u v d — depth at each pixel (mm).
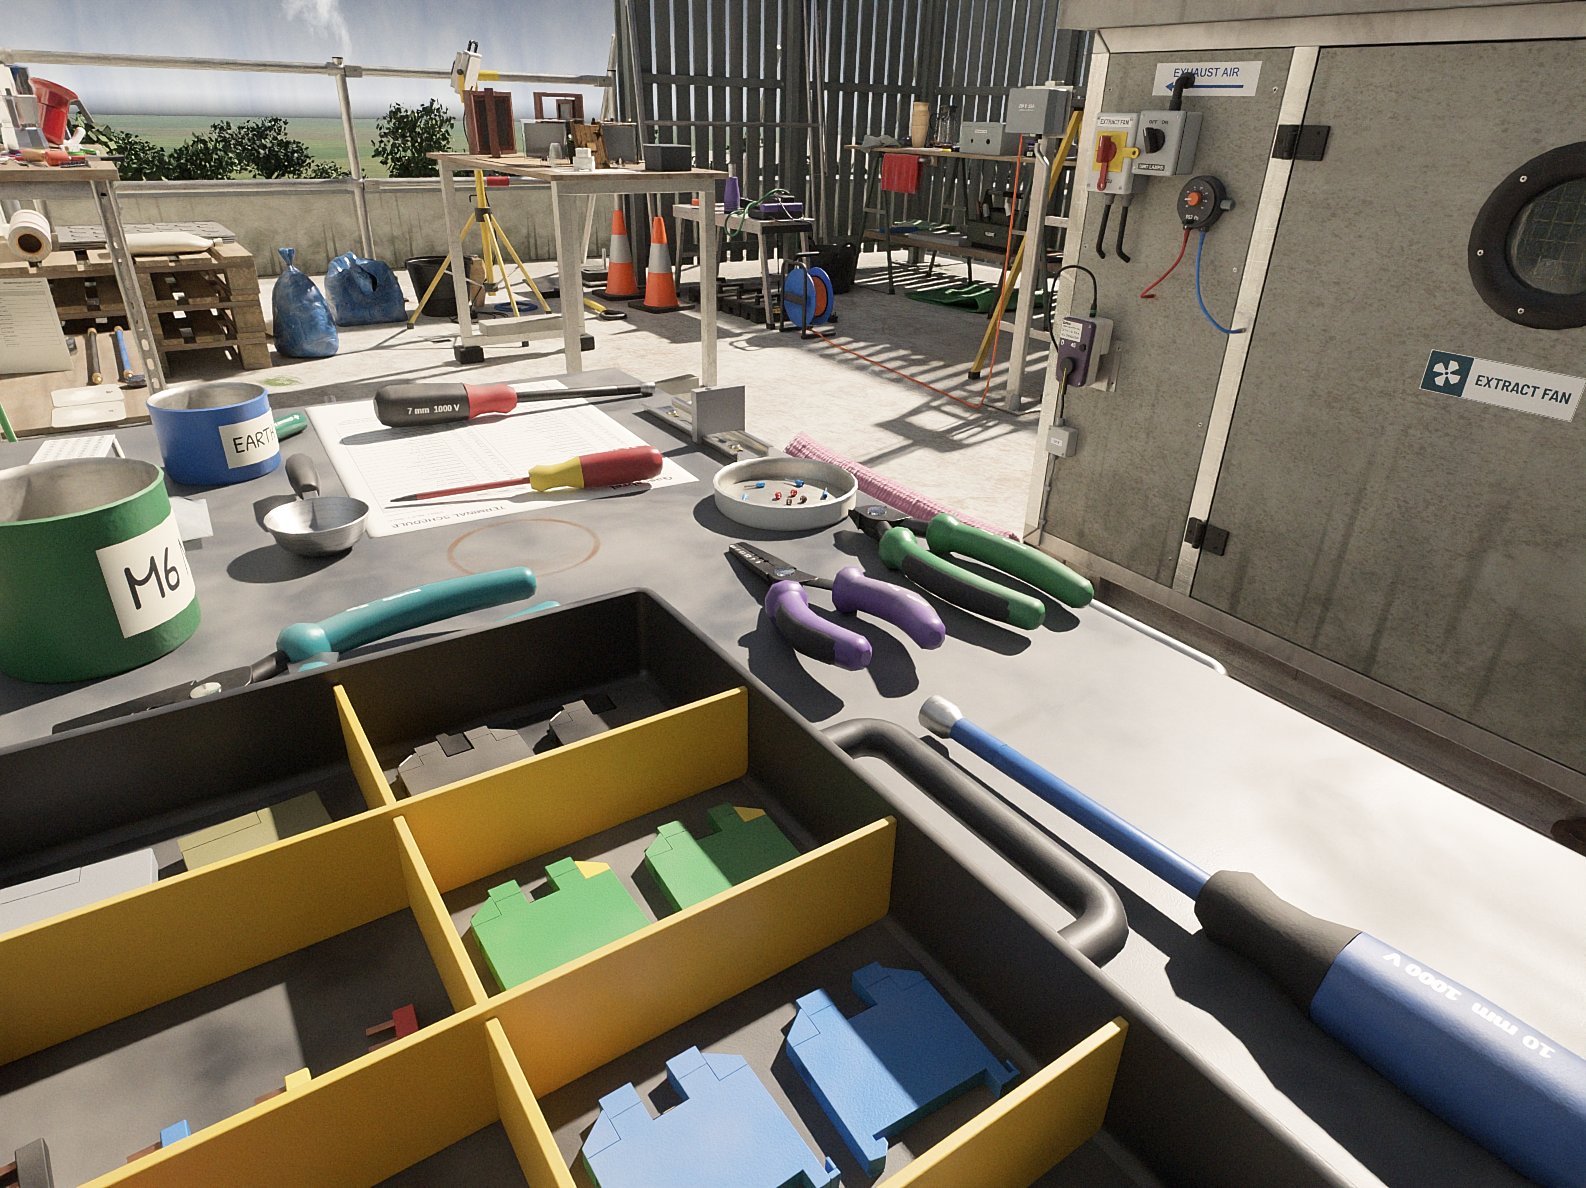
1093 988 226
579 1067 243
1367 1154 236
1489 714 1482
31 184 2194
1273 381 1643
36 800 301
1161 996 277
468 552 536
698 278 6130
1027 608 455
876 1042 249
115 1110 234
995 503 2715
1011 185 6072
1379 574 1571
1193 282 1723
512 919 284
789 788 332
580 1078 244
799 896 267
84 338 3283
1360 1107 247
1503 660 1448
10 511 428
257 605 474
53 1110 233
